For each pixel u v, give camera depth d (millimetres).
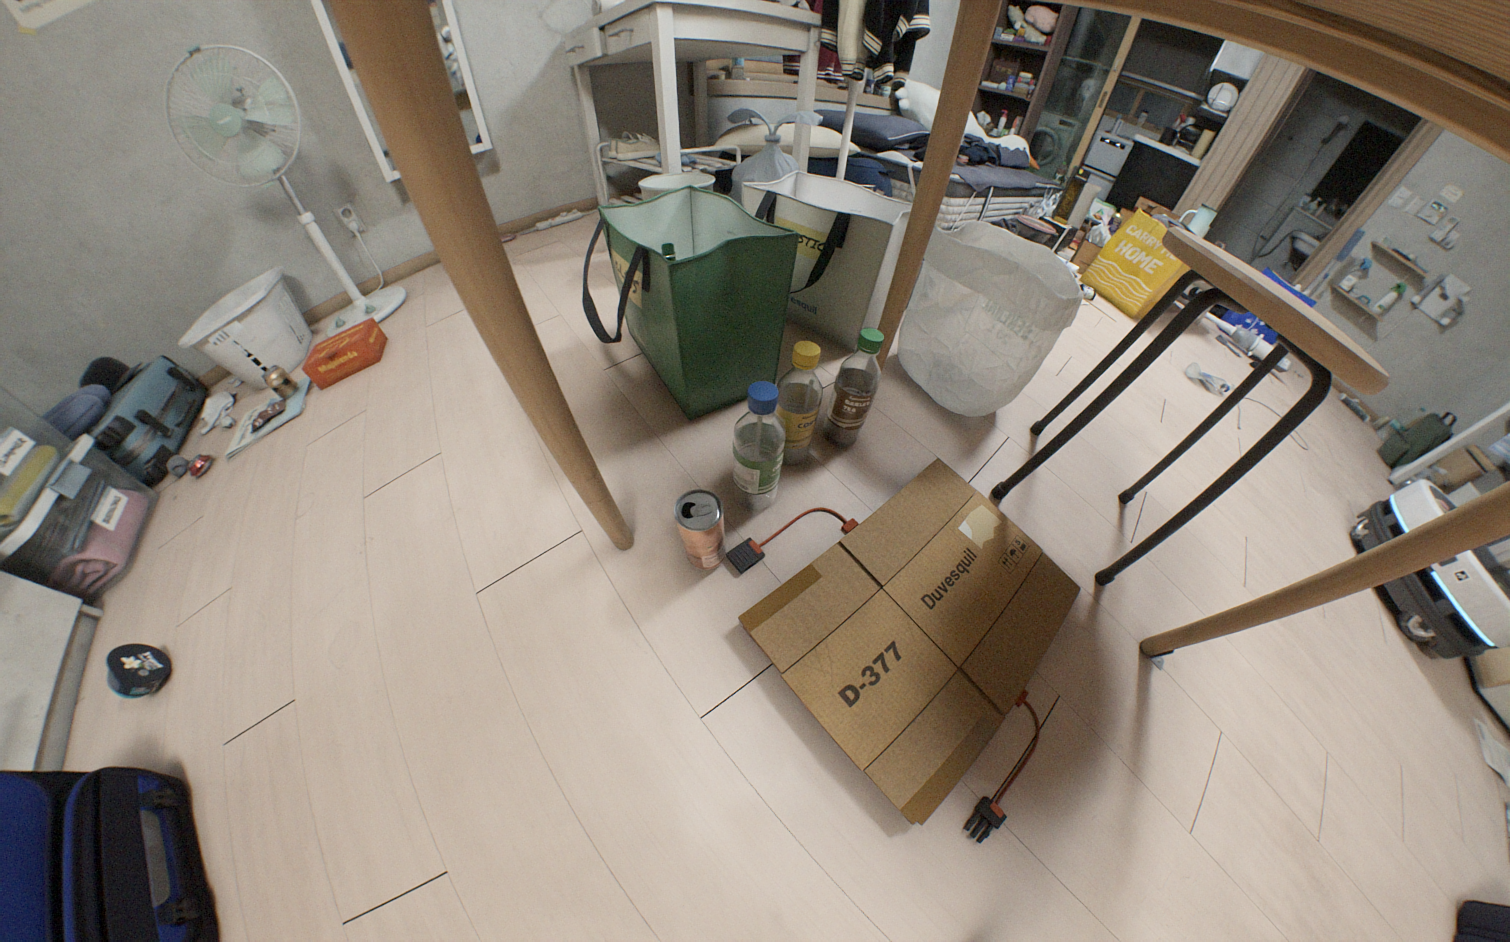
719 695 387
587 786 316
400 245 1047
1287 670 319
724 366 574
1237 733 285
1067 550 497
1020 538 479
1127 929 178
